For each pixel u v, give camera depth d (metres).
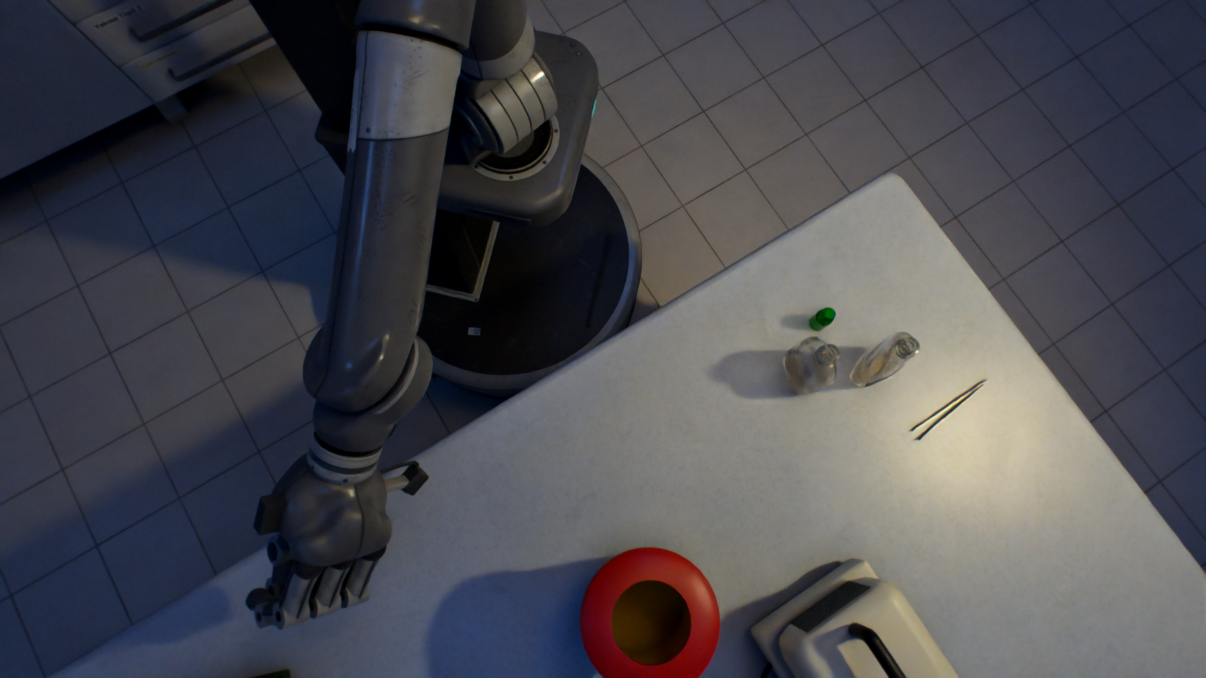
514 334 1.586
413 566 0.872
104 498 1.727
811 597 0.825
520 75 0.934
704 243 1.931
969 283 0.982
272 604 0.675
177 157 1.942
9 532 1.702
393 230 0.579
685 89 2.040
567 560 0.880
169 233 1.891
